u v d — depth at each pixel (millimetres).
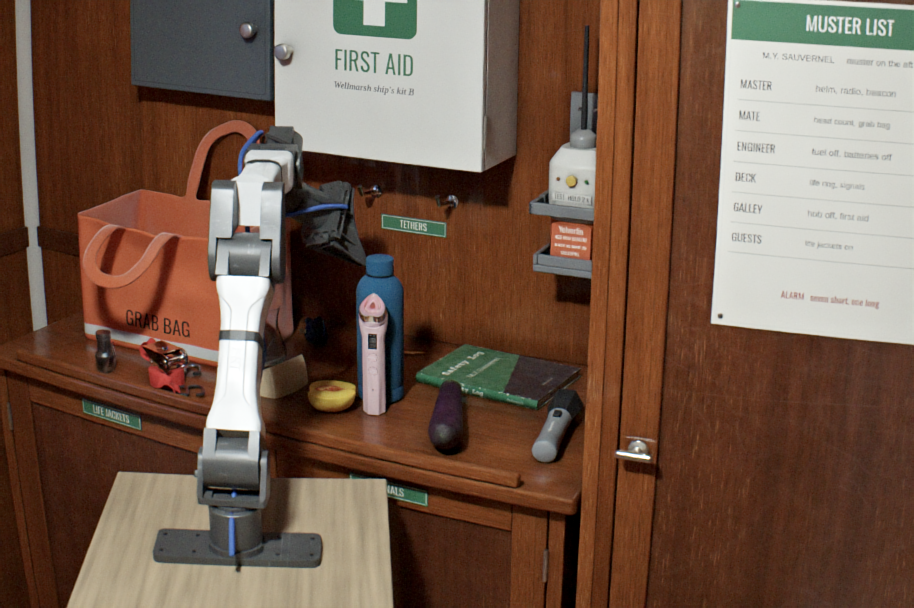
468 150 1863
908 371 1358
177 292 1920
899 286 1354
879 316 1365
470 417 1761
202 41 2108
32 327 2428
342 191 1854
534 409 1794
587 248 1845
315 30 1946
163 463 1787
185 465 1770
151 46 2152
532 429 1723
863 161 1361
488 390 1829
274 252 1492
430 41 1872
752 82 1402
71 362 1874
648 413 1477
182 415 1729
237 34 2079
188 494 1507
